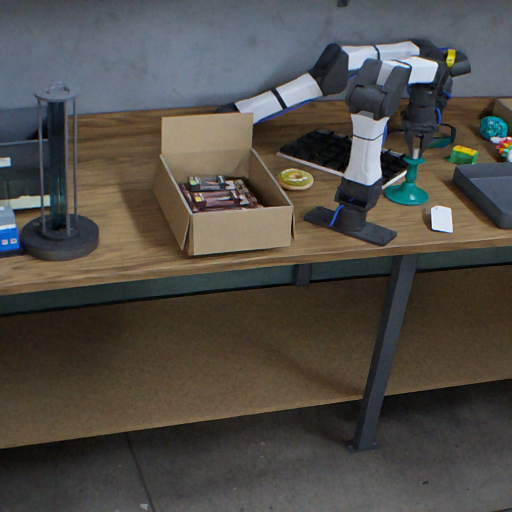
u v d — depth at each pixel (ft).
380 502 9.042
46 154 7.563
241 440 9.445
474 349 9.837
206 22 7.830
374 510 8.957
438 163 8.623
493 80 9.222
